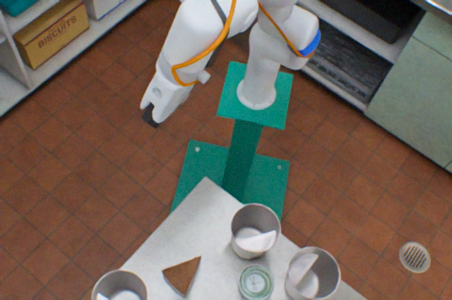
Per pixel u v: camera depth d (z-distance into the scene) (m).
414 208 2.489
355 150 2.614
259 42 1.389
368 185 2.526
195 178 2.451
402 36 2.336
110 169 2.449
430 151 2.471
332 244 2.366
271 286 1.328
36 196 2.354
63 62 2.573
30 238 2.260
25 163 2.426
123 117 2.589
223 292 1.330
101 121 2.567
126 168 2.458
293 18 1.266
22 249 2.235
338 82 2.623
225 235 1.403
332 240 2.376
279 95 1.664
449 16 1.851
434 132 2.365
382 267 2.335
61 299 2.150
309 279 1.364
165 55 0.813
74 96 2.622
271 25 1.283
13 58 2.300
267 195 2.441
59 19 2.451
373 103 2.494
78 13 2.540
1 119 2.525
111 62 2.742
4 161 2.421
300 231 2.383
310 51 1.320
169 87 0.844
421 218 2.467
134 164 2.472
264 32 1.379
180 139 2.557
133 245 2.285
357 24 2.341
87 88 2.652
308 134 2.635
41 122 2.536
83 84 2.661
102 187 2.402
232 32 0.799
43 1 2.253
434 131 2.360
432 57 2.077
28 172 2.406
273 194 2.446
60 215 2.321
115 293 1.302
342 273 2.306
